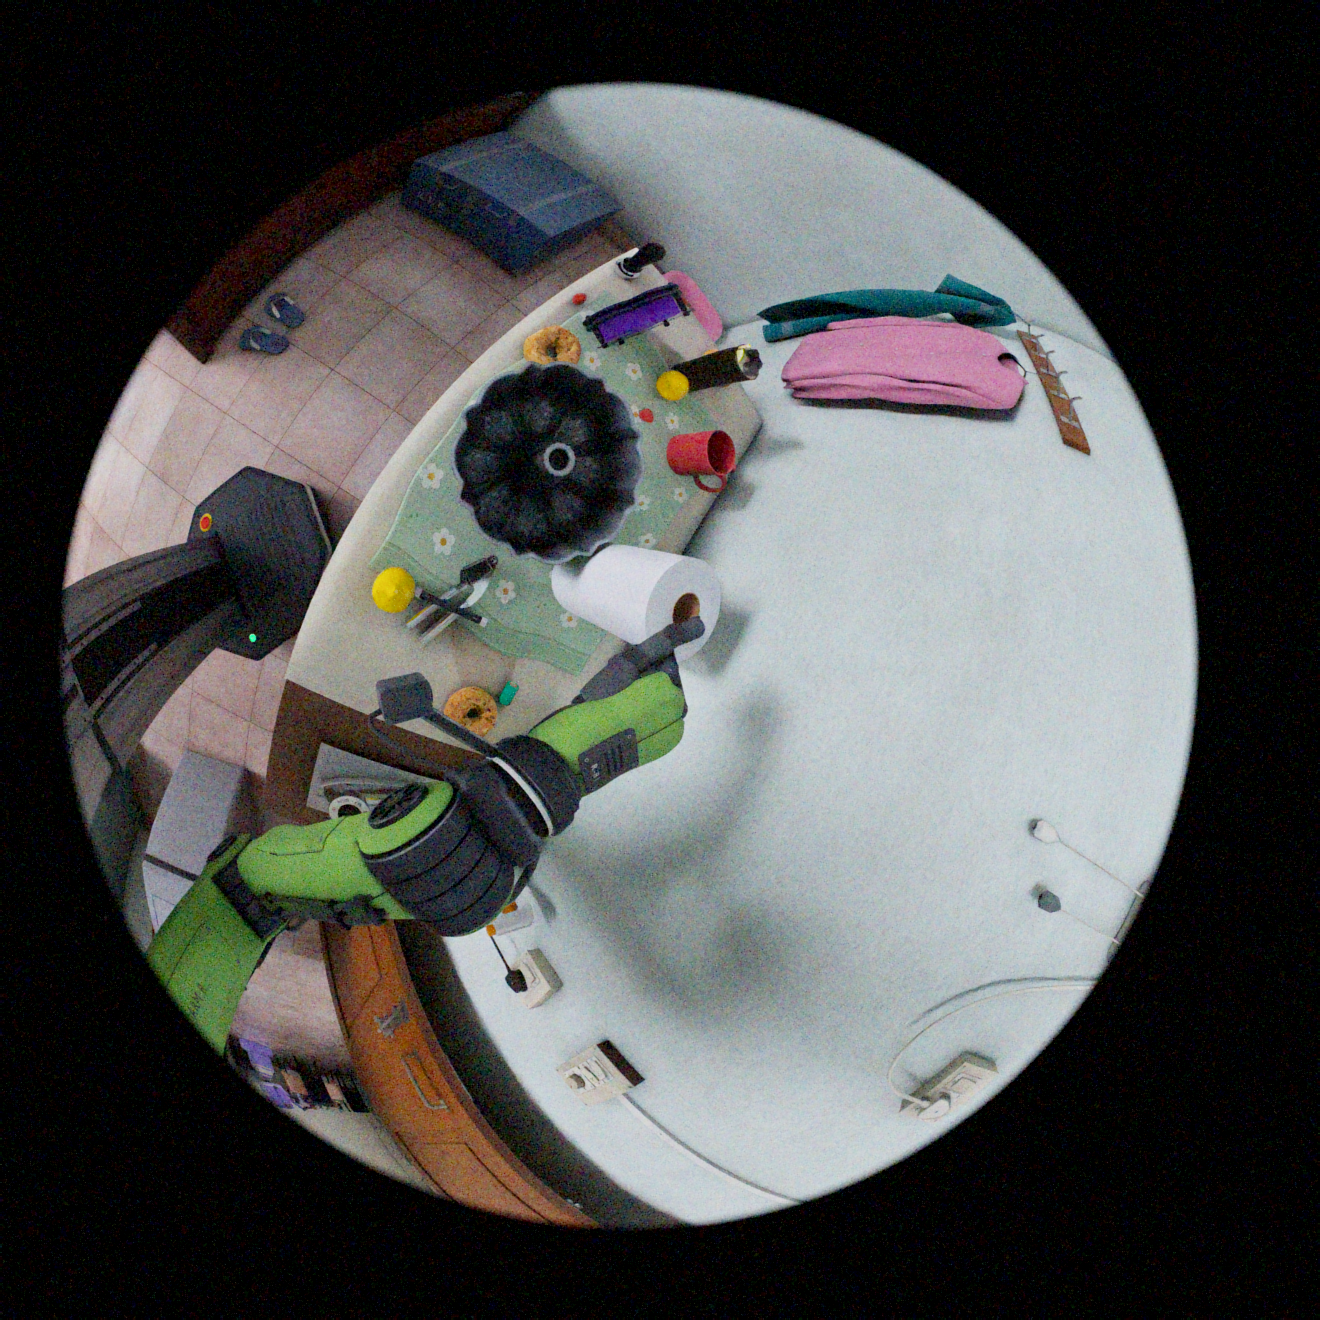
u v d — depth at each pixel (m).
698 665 0.572
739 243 0.654
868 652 0.400
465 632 0.484
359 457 0.790
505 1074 0.374
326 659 0.363
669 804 0.500
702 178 0.362
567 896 0.534
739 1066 0.229
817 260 0.569
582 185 0.416
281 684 0.836
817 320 0.677
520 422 0.409
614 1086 0.260
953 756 0.279
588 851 0.551
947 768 0.279
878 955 0.230
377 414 0.764
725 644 0.555
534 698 0.596
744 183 0.332
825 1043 0.194
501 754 0.181
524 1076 0.355
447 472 0.385
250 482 0.451
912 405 0.448
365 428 0.760
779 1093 0.168
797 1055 0.201
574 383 0.369
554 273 0.822
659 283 0.411
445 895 0.122
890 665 0.373
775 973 0.292
